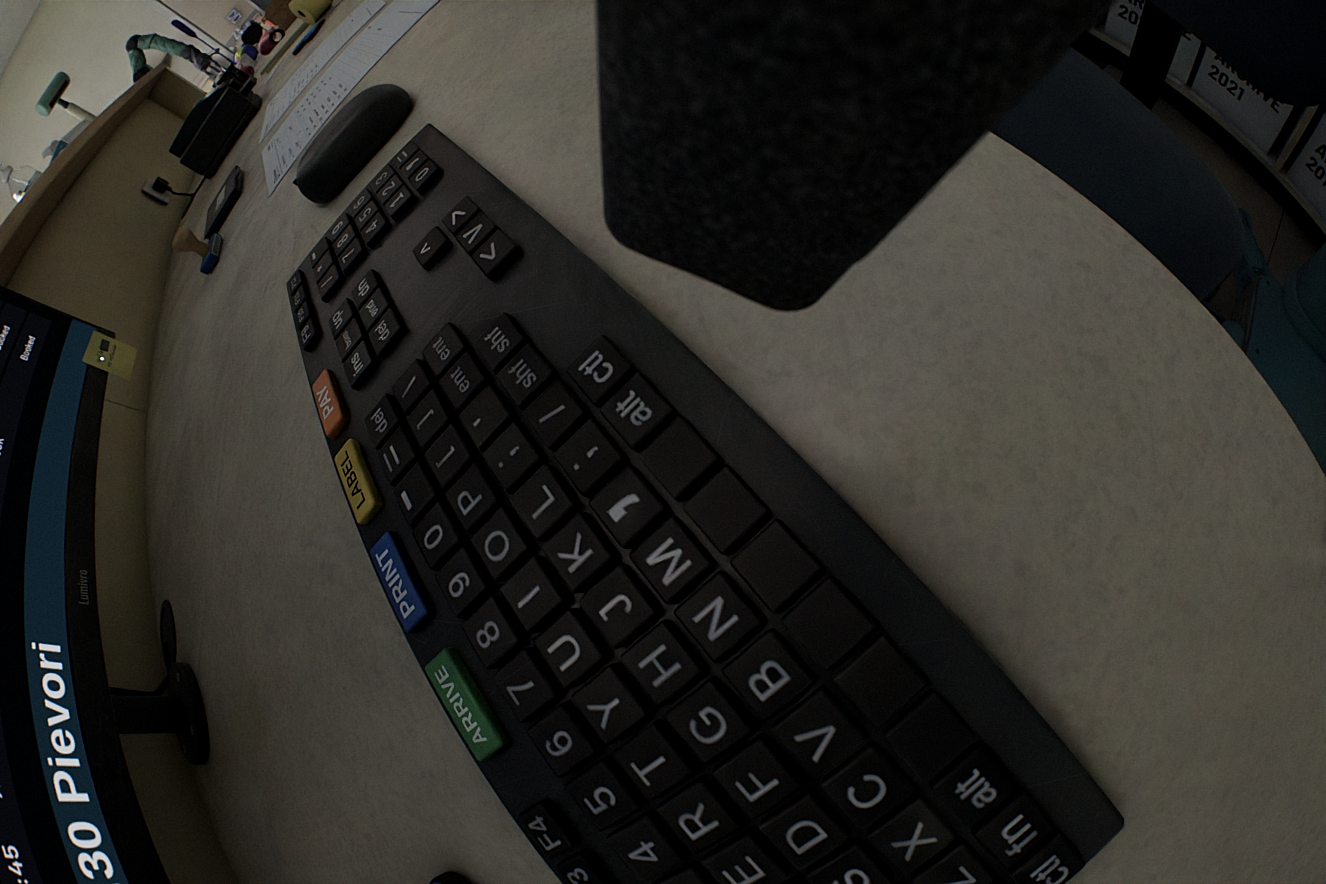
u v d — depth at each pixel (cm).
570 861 11.1
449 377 16.9
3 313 13.6
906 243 13.8
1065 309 11.5
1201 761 6.8
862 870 8.8
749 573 11.9
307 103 43.9
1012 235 12.5
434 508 15.6
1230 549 8.0
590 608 13.0
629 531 13.2
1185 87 55.1
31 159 127.9
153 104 80.2
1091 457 10.6
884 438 13.0
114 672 25.0
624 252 17.7
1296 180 38.7
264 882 19.9
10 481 11.6
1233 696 6.9
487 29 28.2
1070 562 10.3
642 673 12.0
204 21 465.0
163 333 50.4
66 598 12.6
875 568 11.3
